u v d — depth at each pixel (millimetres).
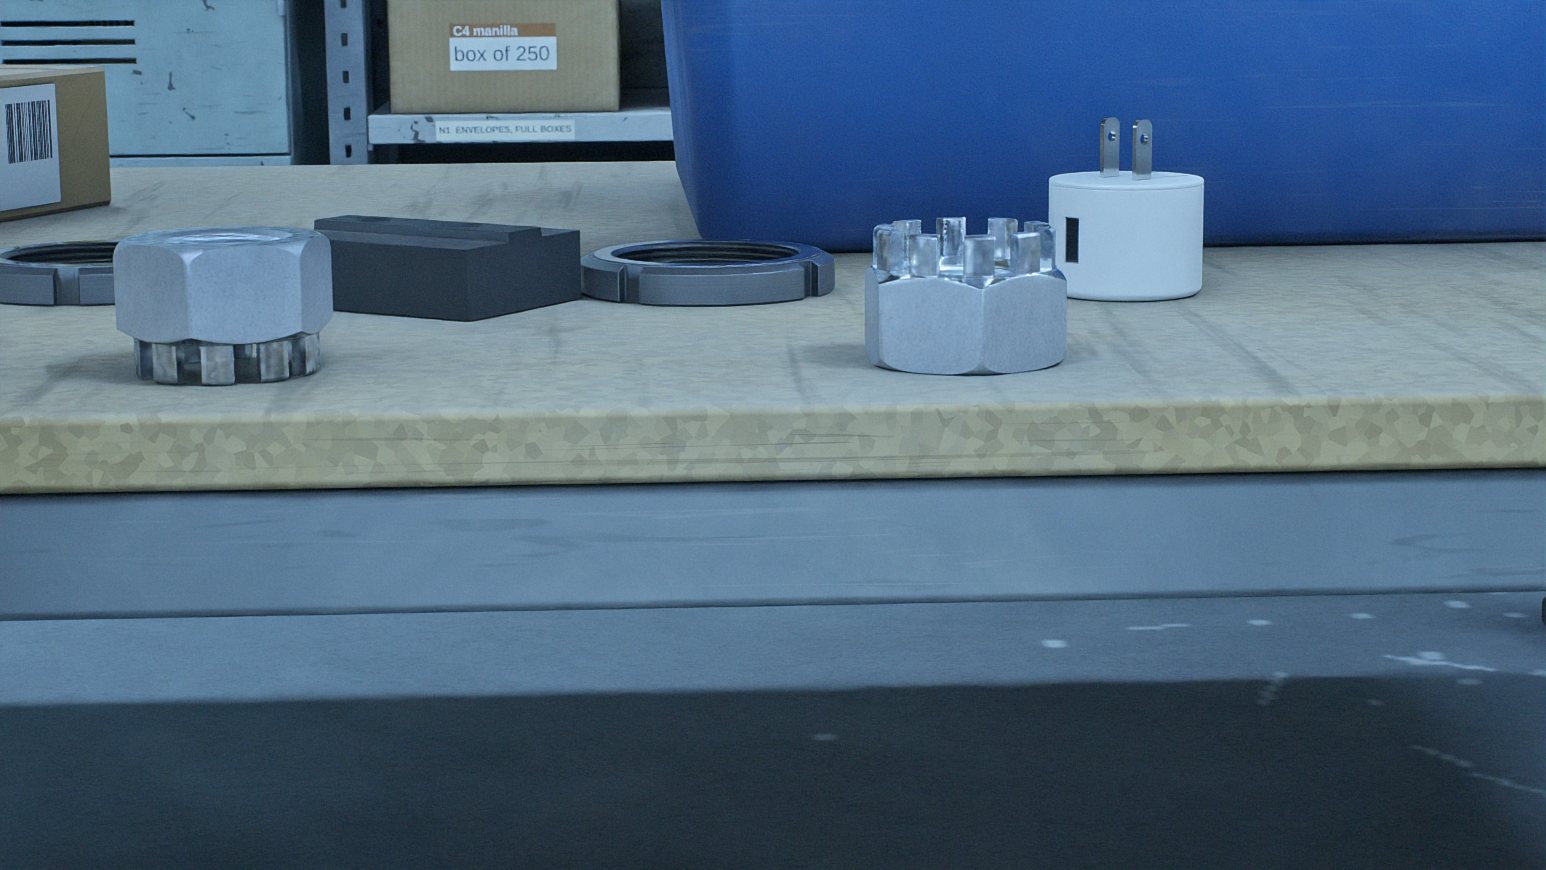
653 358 716
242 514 649
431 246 784
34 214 1058
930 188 921
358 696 1228
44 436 642
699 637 1322
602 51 3128
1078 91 916
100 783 1108
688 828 1048
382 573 653
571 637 1324
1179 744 1147
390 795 1090
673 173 1213
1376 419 656
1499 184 933
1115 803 1073
